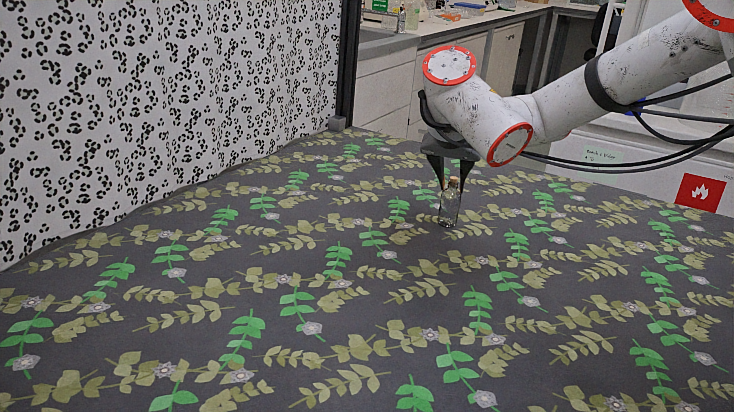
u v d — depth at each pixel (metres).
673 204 1.348
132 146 1.042
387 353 0.768
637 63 0.696
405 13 2.217
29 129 0.860
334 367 0.734
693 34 0.638
